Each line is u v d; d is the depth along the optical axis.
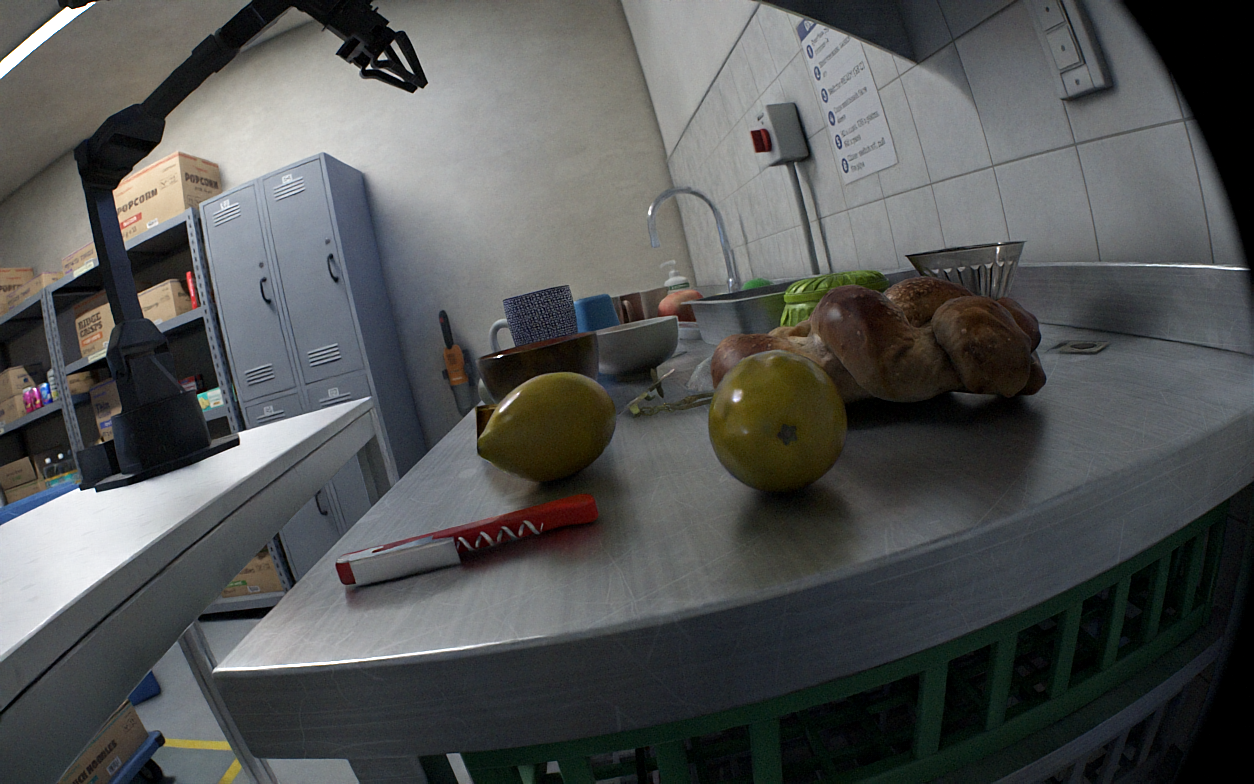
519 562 0.258
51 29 1.458
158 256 2.658
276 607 0.260
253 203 2.224
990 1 0.397
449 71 2.507
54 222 2.714
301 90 2.544
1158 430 0.185
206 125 2.589
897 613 0.184
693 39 1.551
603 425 0.355
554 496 0.339
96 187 0.630
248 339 2.334
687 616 0.187
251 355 2.346
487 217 2.638
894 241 0.823
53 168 2.648
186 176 2.303
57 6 1.395
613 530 0.269
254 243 2.257
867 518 0.212
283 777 1.420
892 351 0.292
